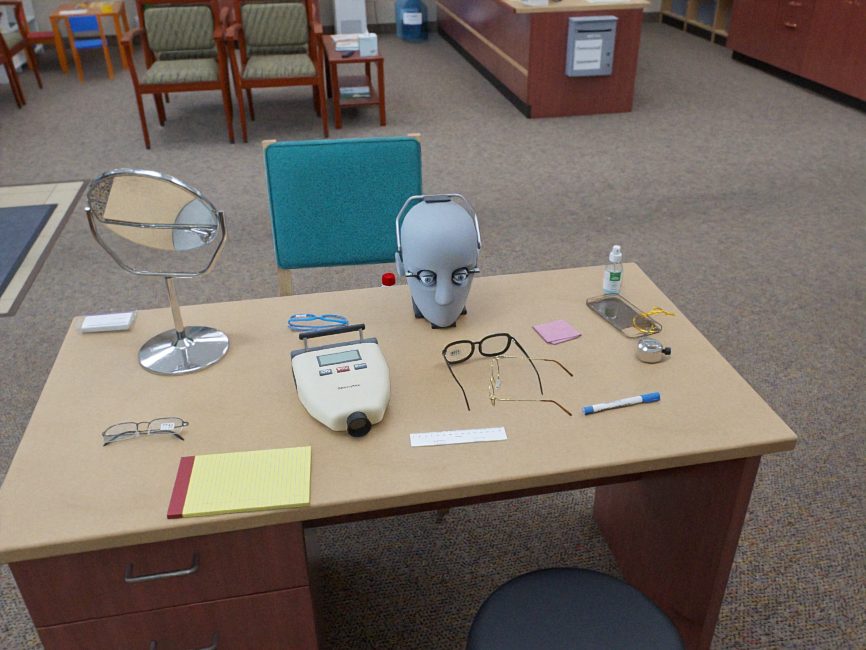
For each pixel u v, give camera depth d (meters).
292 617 1.270
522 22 5.307
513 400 1.277
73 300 3.221
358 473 1.173
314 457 1.206
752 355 2.814
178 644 1.252
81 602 1.165
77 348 1.487
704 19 7.932
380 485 1.150
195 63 4.988
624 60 5.394
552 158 4.730
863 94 5.423
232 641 1.272
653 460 1.201
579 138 5.072
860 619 1.828
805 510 2.138
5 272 3.438
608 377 1.387
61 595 1.151
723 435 1.243
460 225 1.448
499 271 3.417
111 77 6.609
